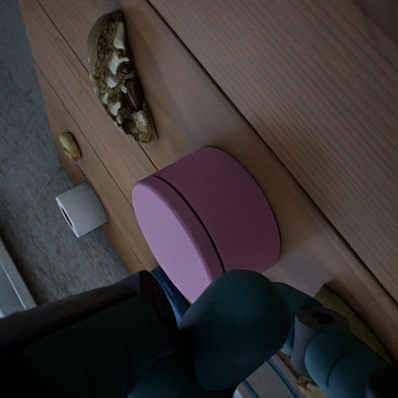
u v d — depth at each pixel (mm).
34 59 598
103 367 57
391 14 128
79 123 553
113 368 60
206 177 240
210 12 203
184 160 261
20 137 919
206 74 234
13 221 832
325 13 148
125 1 273
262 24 177
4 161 886
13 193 858
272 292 101
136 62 305
